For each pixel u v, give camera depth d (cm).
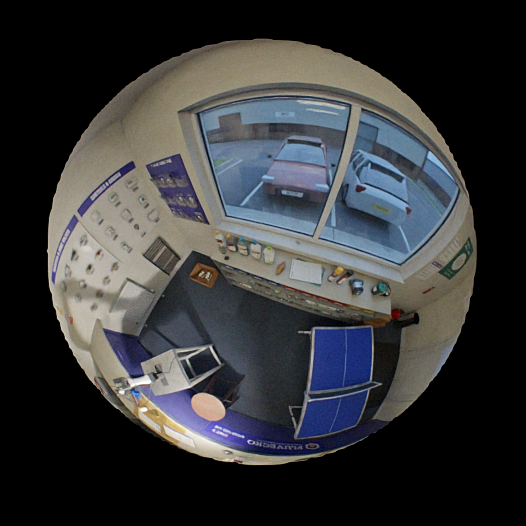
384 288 80.6
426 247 56.4
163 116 45.9
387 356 103.4
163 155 78.2
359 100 22.6
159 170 93.8
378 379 84.7
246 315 170.1
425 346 51.0
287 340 146.9
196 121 58.5
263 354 137.9
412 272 72.8
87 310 55.9
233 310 175.0
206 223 142.3
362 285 98.3
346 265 102.3
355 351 75.8
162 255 180.3
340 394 50.0
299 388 106.1
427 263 55.3
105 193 69.8
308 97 34.3
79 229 47.1
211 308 177.2
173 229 188.8
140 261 142.8
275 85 29.6
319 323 156.1
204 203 115.2
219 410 53.1
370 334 81.5
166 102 35.6
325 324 154.1
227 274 168.3
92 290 69.2
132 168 89.7
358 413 33.1
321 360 76.9
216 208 128.8
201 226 155.0
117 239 101.7
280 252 125.8
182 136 60.9
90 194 50.5
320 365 74.5
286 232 121.9
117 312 100.2
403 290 93.5
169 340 144.6
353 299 92.1
